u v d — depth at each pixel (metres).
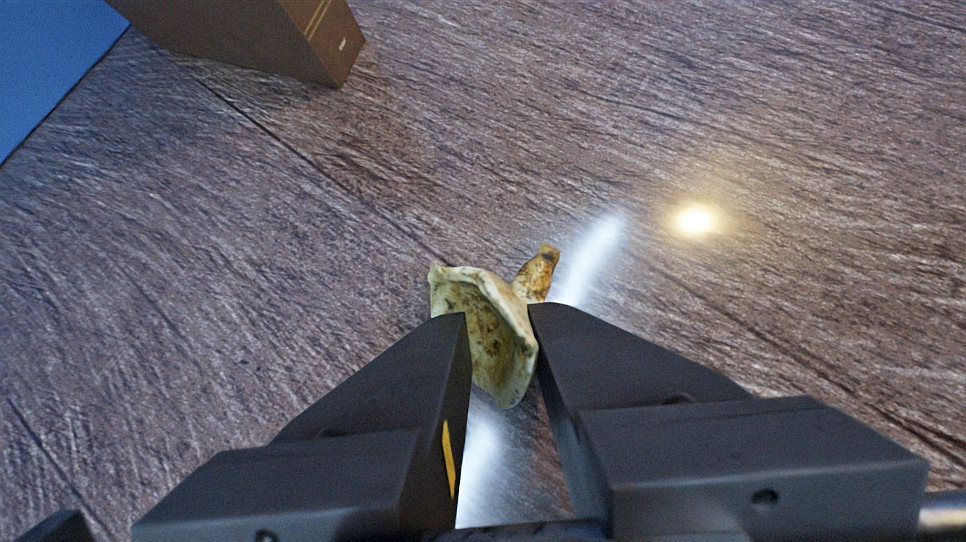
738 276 0.130
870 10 0.151
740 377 0.121
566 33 0.170
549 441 0.124
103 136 0.197
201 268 0.164
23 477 0.149
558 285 0.138
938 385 0.113
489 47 0.175
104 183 0.187
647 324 0.130
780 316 0.124
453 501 0.063
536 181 0.152
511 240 0.146
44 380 0.160
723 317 0.127
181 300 0.161
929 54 0.142
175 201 0.177
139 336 0.159
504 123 0.162
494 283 0.095
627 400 0.057
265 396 0.144
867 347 0.118
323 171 0.169
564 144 0.155
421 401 0.065
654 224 0.139
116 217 0.180
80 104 0.207
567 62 0.166
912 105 0.137
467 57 0.175
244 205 0.171
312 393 0.141
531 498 0.120
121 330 0.162
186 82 0.199
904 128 0.135
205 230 0.170
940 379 0.113
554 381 0.067
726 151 0.143
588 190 0.147
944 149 0.131
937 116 0.135
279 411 0.141
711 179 0.141
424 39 0.182
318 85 0.184
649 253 0.137
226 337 0.153
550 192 0.149
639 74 0.158
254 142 0.180
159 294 0.164
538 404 0.128
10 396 0.161
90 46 0.209
